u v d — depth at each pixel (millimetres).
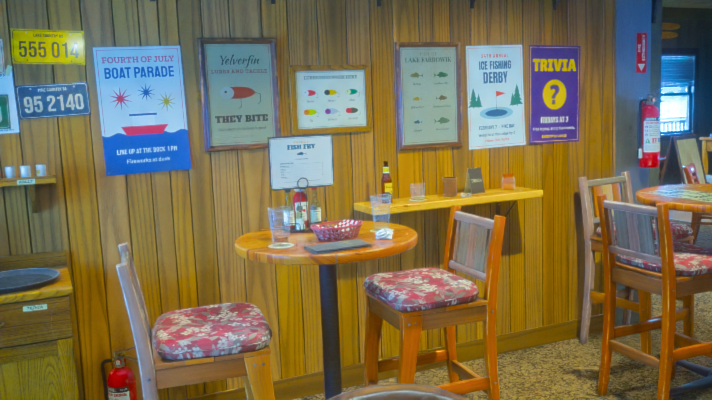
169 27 3428
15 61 3166
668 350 3364
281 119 3711
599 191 4520
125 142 3398
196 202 3572
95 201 3372
